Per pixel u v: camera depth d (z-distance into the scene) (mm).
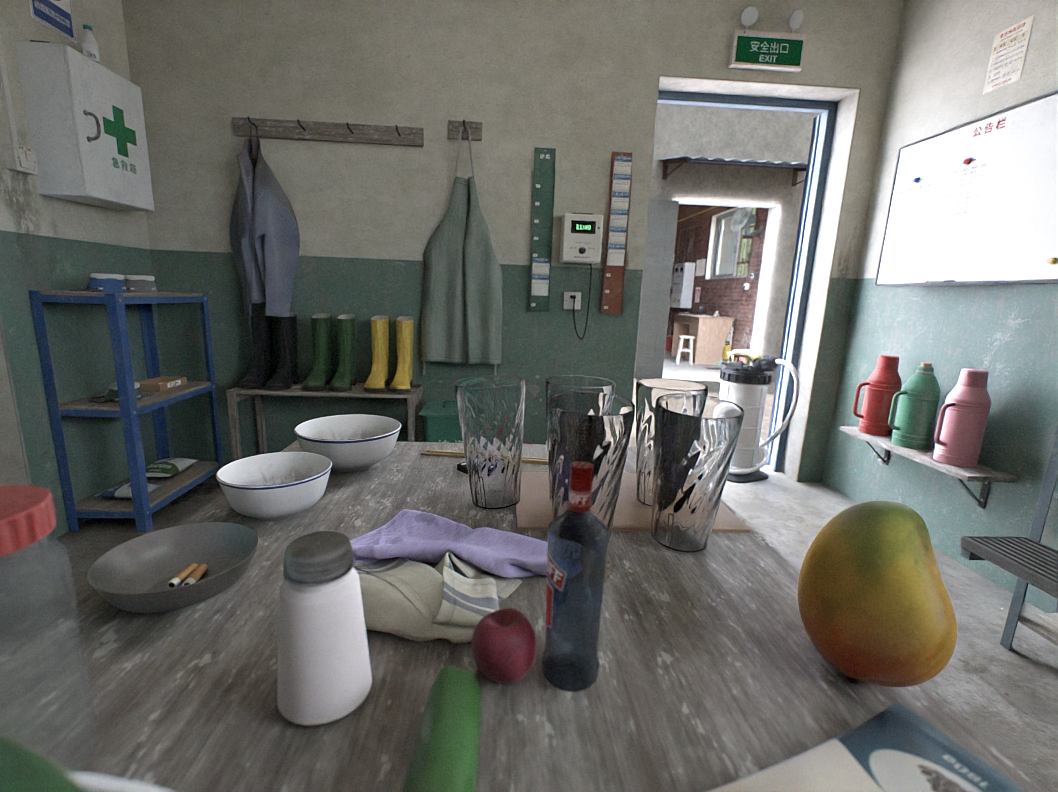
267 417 2676
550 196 2491
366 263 2537
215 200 2438
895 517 381
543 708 327
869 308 2586
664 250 6122
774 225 6209
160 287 2509
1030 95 1823
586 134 2463
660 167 5999
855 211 2610
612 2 2348
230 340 2582
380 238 2515
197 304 2536
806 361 2856
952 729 322
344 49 2331
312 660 295
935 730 301
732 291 8190
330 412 2689
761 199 6139
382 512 604
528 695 337
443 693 291
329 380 2563
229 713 314
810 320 2828
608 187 2521
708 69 2430
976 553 1421
